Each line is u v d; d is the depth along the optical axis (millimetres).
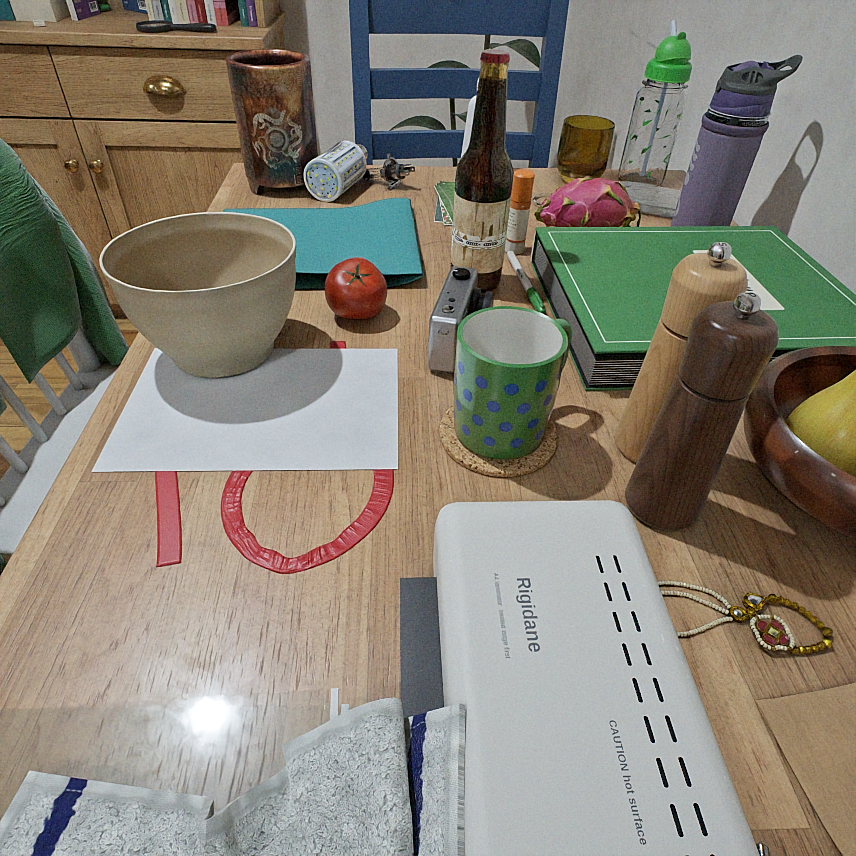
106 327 1006
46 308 893
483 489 474
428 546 432
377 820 255
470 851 243
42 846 284
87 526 436
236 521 443
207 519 444
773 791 321
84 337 1006
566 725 278
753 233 735
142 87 1519
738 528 452
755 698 357
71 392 992
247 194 895
